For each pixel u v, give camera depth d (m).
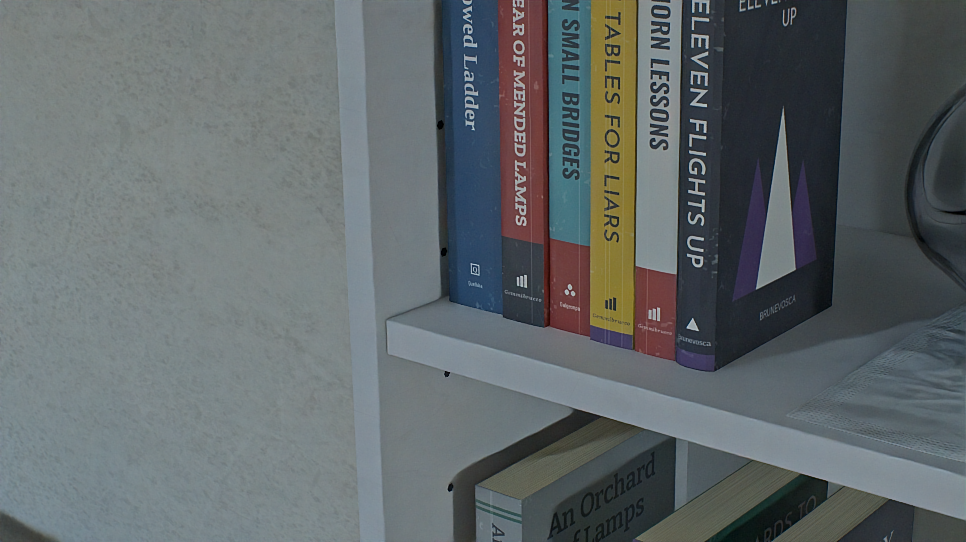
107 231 1.399
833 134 0.712
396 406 0.757
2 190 1.495
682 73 0.637
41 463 1.576
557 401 0.680
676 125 0.646
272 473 1.331
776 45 0.655
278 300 1.268
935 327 0.709
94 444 1.502
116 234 1.391
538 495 0.775
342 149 0.719
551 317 0.721
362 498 0.772
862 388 0.641
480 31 0.705
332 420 1.262
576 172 0.690
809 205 0.706
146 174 1.340
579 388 0.670
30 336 1.528
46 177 1.440
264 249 1.263
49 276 1.479
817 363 0.671
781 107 0.668
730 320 0.667
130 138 1.342
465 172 0.732
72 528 1.569
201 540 1.425
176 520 1.443
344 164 0.720
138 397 1.433
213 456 1.380
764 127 0.660
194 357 1.361
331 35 1.152
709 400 0.634
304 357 1.265
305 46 1.173
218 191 1.283
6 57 1.434
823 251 0.726
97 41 1.338
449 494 0.804
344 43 0.701
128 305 1.406
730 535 0.737
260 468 1.340
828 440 0.595
